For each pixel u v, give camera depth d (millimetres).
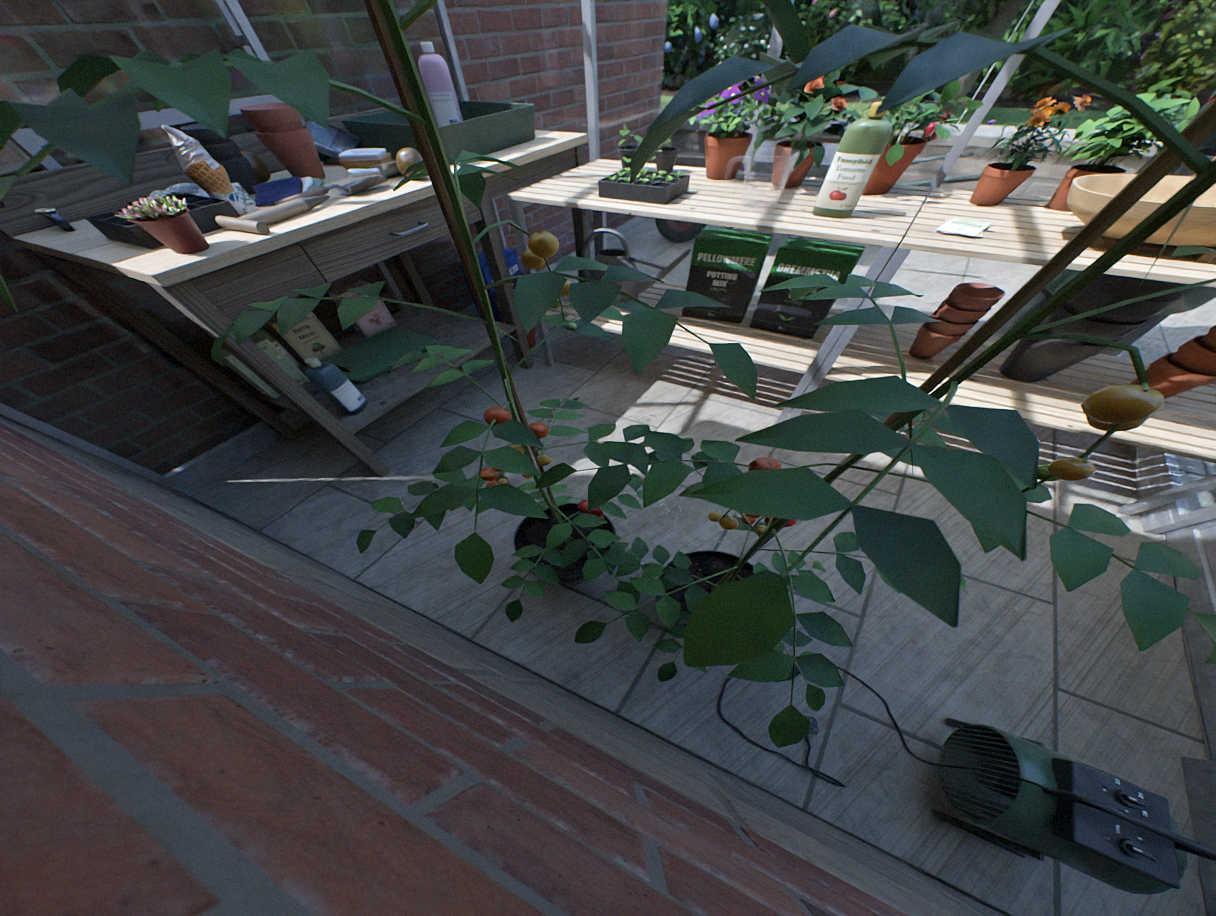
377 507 605
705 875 231
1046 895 772
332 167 1223
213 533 717
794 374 1845
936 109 1067
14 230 895
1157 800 641
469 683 462
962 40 154
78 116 154
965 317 1197
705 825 341
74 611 180
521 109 1286
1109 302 1013
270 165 1184
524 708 471
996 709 971
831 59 164
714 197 1181
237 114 1102
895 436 190
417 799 165
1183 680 1002
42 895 71
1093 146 922
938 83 147
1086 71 153
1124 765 896
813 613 426
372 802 147
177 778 114
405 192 1039
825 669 406
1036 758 713
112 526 383
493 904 124
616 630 1117
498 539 1316
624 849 211
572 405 810
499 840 162
